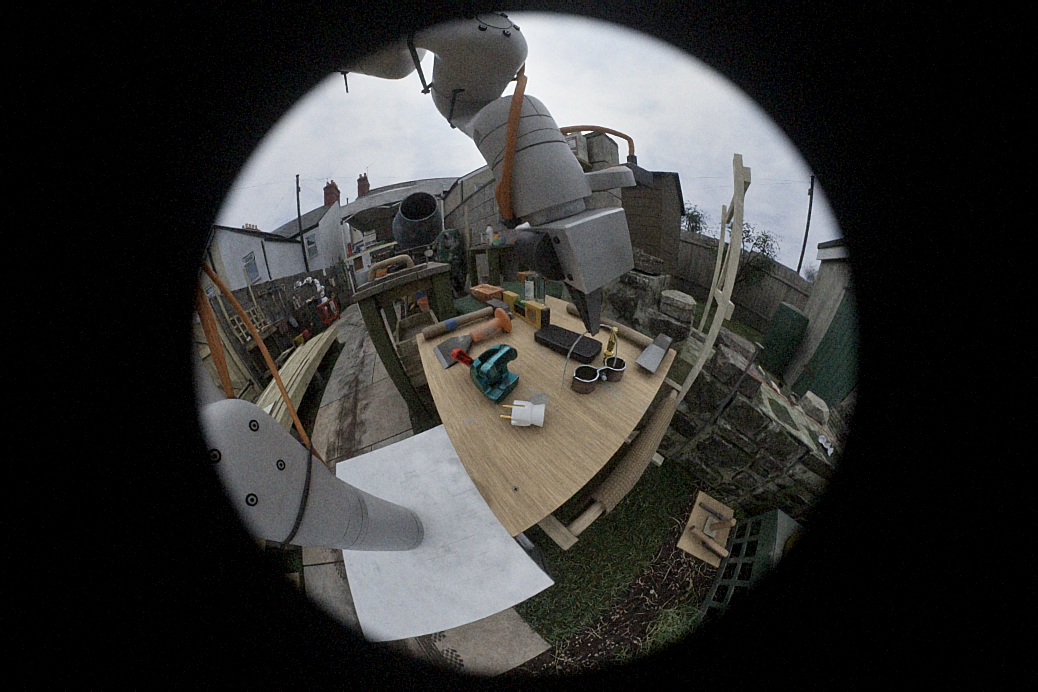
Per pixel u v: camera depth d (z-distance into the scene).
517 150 0.068
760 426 0.164
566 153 0.072
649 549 0.213
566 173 0.080
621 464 0.216
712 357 0.397
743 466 0.187
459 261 2.609
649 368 0.297
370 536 0.058
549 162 0.074
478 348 0.414
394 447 0.281
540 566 0.119
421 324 0.940
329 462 0.395
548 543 0.329
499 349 0.278
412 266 0.526
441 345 0.413
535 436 0.226
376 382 0.994
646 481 0.468
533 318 0.503
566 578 0.198
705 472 0.335
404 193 1.784
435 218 1.330
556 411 0.262
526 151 0.068
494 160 0.080
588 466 0.181
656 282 0.496
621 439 0.206
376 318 0.468
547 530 0.138
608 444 0.204
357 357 1.258
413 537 0.116
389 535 0.082
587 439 0.215
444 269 0.546
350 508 0.061
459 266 2.654
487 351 0.284
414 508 0.179
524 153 0.070
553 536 0.129
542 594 0.149
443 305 0.620
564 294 0.821
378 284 0.430
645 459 0.202
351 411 0.733
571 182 0.086
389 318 0.857
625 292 0.566
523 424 0.229
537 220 0.120
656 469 0.500
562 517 0.416
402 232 1.242
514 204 0.109
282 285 1.002
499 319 0.444
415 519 0.151
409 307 2.388
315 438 0.463
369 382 0.986
